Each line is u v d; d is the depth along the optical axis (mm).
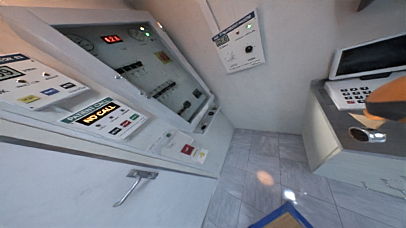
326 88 498
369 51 348
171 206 646
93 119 380
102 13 345
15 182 281
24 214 287
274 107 873
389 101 104
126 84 385
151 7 532
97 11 336
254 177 972
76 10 300
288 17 395
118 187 451
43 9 257
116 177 448
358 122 350
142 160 525
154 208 564
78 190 364
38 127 312
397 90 102
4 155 272
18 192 283
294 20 396
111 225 425
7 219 269
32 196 298
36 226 299
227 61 619
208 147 1010
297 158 942
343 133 344
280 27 427
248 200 861
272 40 475
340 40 400
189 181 780
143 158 530
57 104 343
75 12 298
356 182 580
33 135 301
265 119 1088
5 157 273
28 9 241
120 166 461
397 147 269
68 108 361
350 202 641
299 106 766
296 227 299
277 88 695
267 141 1199
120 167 461
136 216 496
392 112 102
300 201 733
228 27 468
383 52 337
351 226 580
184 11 496
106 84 401
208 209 931
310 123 665
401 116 102
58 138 334
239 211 832
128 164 485
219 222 833
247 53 538
